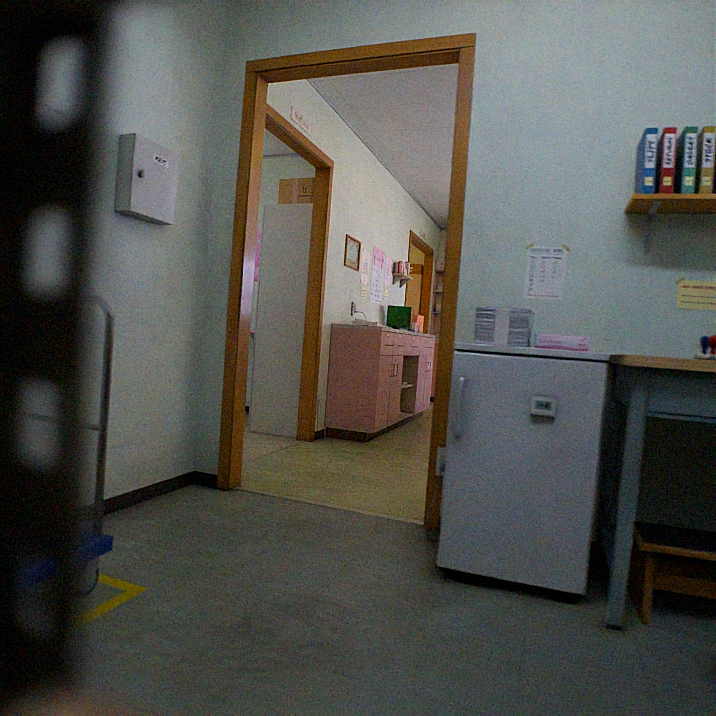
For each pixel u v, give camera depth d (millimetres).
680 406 1452
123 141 2049
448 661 1313
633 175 2001
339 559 1898
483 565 1734
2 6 141
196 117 2482
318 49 2444
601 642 1440
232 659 1257
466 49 2201
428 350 5689
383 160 5043
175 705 1078
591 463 1619
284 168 5072
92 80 146
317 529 2183
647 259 1989
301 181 4141
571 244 2082
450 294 2237
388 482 3007
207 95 2542
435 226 7433
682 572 1695
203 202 2591
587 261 2062
